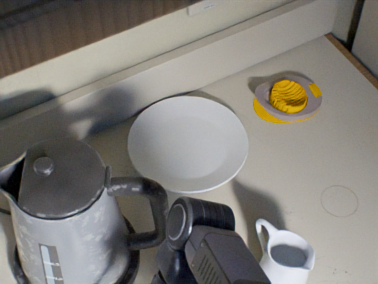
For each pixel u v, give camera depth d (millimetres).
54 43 525
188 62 1159
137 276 1010
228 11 1150
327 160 1138
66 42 531
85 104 1100
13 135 1064
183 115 1180
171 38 1124
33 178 842
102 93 1102
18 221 858
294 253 1004
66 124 1110
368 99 1218
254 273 661
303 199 1093
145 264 1022
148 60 1130
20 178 900
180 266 751
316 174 1121
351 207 1085
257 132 1171
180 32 1125
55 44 526
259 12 1195
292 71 1255
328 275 1015
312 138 1165
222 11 1142
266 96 1205
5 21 490
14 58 515
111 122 1167
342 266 1024
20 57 517
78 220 833
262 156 1142
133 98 1151
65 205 821
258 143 1157
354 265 1025
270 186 1107
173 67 1148
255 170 1125
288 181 1113
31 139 1093
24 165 859
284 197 1094
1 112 1044
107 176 850
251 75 1248
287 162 1135
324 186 1108
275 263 926
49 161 833
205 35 1164
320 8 1244
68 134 1131
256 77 1246
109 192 861
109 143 1154
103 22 536
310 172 1124
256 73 1251
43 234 843
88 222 846
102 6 523
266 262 956
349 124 1184
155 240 961
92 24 531
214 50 1172
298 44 1290
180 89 1201
